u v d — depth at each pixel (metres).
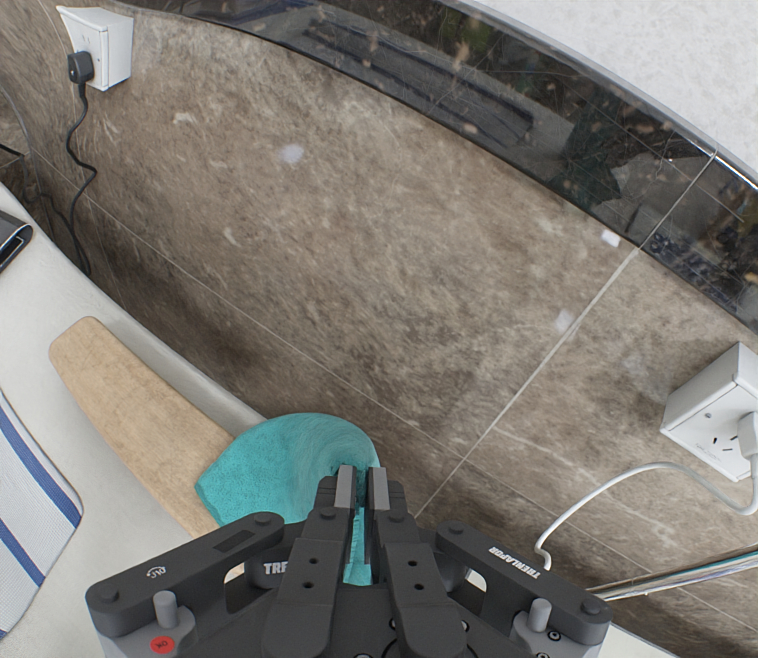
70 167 0.535
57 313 0.257
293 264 0.456
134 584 0.076
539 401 0.440
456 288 0.381
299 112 0.315
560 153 0.252
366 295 0.440
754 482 0.254
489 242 0.333
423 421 0.568
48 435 0.217
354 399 0.611
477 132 0.264
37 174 0.627
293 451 0.232
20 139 0.518
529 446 0.504
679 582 0.207
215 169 0.401
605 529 0.566
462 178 0.303
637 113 0.217
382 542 0.117
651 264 0.288
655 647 0.389
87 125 0.436
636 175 0.242
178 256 0.557
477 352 0.428
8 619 0.145
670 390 0.357
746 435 0.276
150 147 0.417
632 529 0.537
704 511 0.449
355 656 0.077
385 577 0.106
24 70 0.400
